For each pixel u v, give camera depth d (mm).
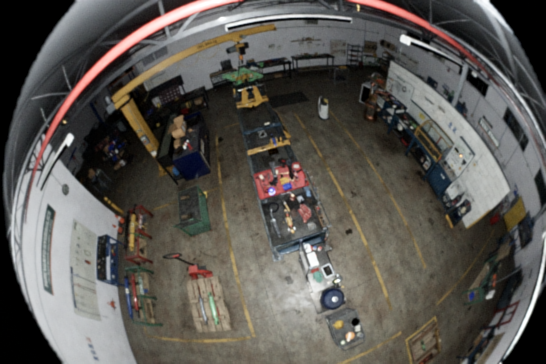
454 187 3241
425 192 4094
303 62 8237
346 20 2296
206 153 4943
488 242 2720
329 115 6001
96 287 2262
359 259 3467
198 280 3331
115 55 363
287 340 2699
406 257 3300
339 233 3828
